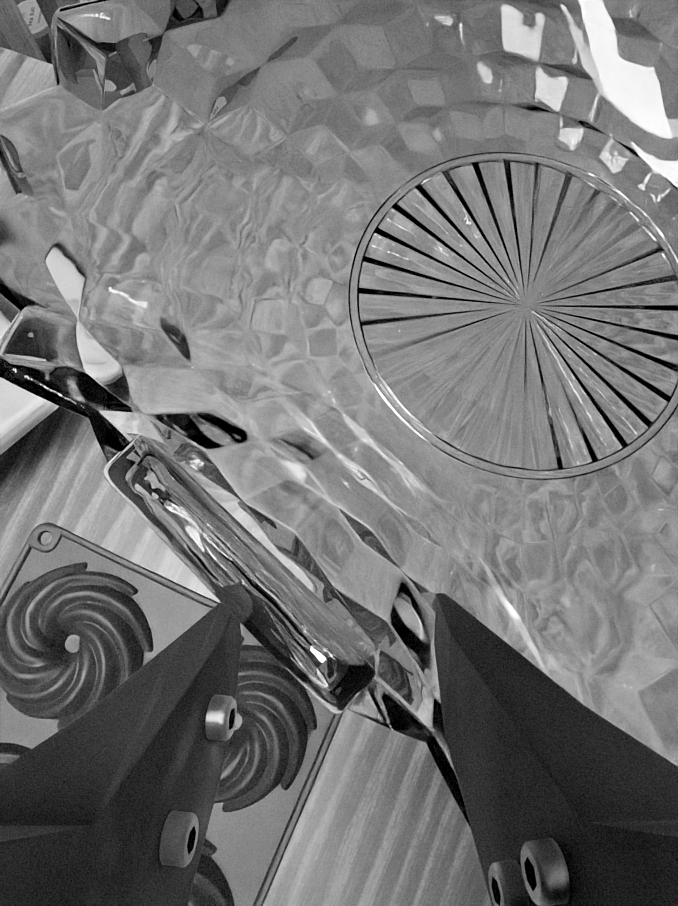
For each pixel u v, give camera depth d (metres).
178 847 0.084
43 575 0.390
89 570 0.404
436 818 0.370
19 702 0.379
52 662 0.376
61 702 0.365
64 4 1.101
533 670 0.096
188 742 0.093
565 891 0.071
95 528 0.412
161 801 0.084
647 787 0.072
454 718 0.108
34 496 0.417
